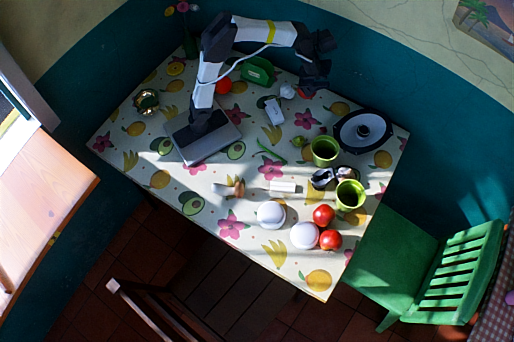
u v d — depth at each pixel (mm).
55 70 937
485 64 708
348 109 1187
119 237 1815
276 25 816
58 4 789
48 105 905
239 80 1267
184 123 1175
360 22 893
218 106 1198
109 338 1576
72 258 1542
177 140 1135
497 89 737
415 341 1485
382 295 1208
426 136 1109
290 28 830
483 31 632
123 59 1200
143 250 1778
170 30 1336
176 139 1137
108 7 974
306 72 1007
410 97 1016
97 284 1704
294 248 988
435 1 666
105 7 963
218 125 1151
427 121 1048
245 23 779
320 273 952
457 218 1352
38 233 831
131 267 1740
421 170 1279
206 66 861
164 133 1182
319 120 1171
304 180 1077
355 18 892
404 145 1115
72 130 1161
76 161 922
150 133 1186
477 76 759
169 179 1103
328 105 1197
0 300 746
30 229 837
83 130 1217
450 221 1408
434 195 1346
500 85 719
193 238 1795
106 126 1216
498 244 860
